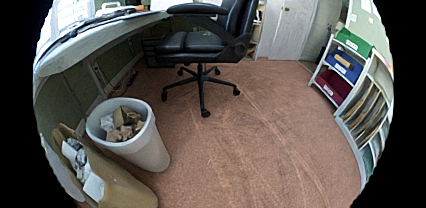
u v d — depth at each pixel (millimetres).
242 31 625
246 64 1731
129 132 329
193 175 559
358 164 391
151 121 365
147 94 1058
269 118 924
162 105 965
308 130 815
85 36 145
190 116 899
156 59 656
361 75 583
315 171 525
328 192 359
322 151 639
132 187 243
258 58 1982
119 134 295
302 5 1377
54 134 143
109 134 280
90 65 313
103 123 322
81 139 228
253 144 735
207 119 888
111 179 201
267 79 1428
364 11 414
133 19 324
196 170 584
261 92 1203
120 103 406
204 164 617
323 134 766
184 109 951
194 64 1610
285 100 1120
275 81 1406
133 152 289
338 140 686
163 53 658
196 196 467
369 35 489
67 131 228
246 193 485
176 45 652
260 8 1461
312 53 2176
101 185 161
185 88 1173
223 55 673
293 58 2083
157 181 501
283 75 1559
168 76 1330
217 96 1110
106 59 956
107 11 605
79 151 219
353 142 553
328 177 454
